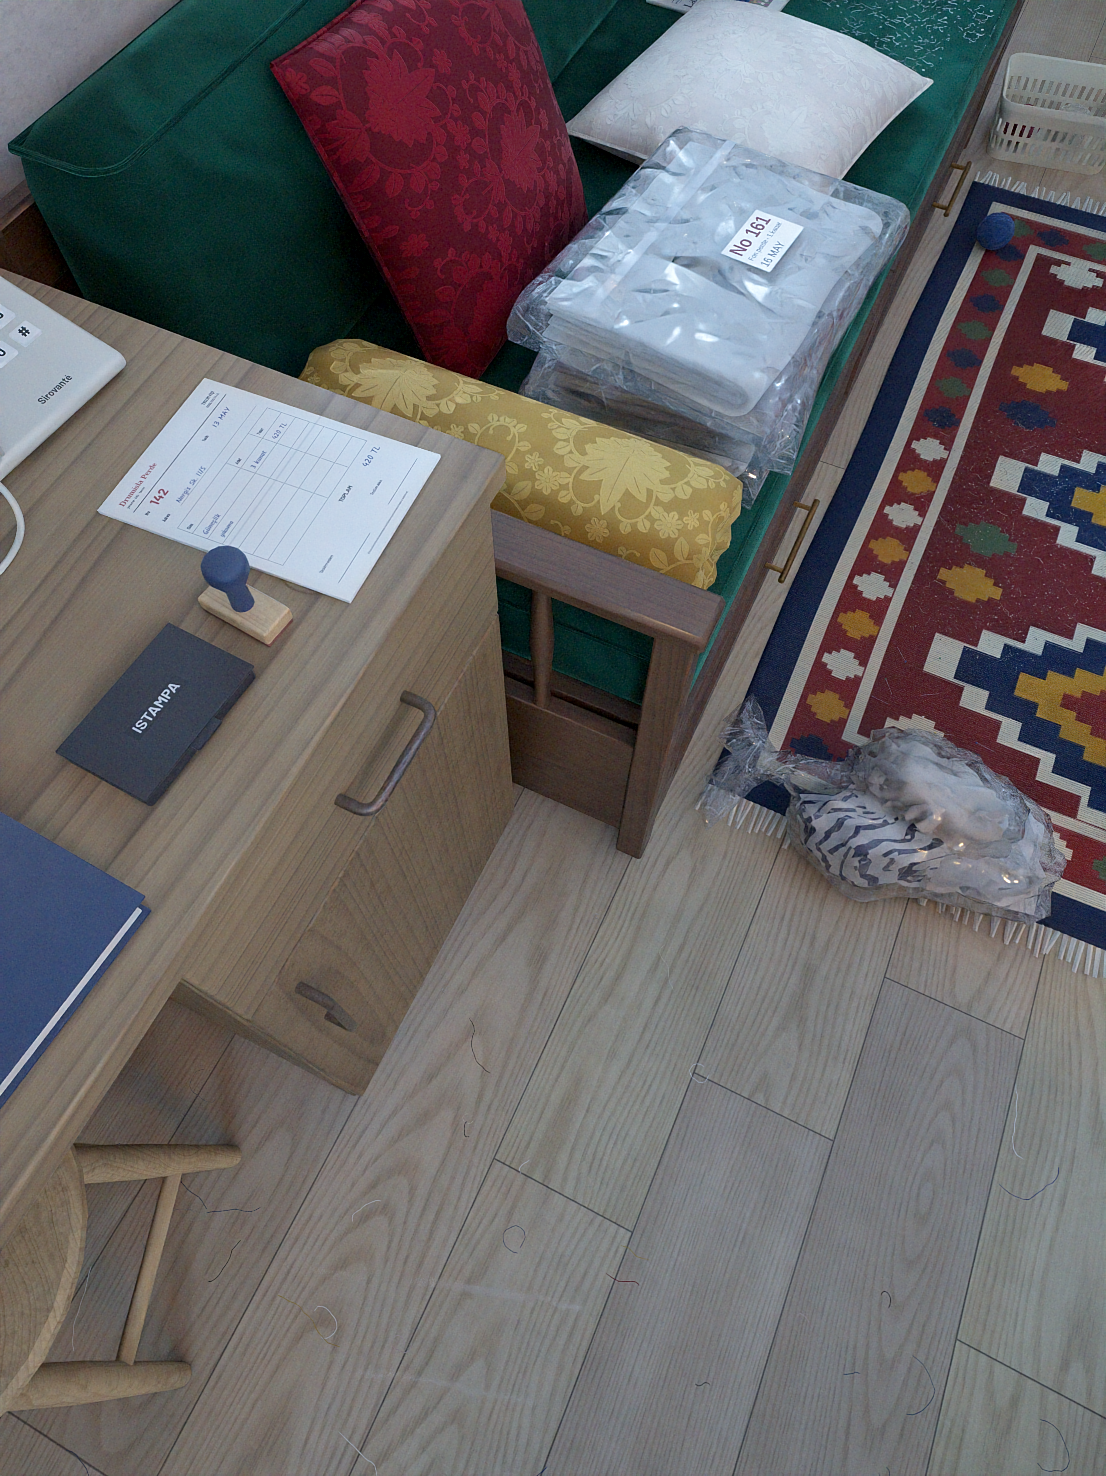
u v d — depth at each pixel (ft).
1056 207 6.786
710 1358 3.637
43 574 2.251
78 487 2.373
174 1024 4.196
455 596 2.589
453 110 3.324
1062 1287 3.749
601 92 4.577
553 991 4.263
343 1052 3.357
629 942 4.365
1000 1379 3.613
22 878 1.844
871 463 5.676
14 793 1.993
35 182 2.784
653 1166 3.937
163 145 2.790
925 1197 3.889
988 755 4.807
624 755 3.740
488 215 3.556
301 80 3.038
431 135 3.293
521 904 4.446
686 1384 3.600
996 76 7.516
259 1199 3.881
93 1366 2.961
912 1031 4.188
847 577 5.292
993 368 6.036
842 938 4.376
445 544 2.298
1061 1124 4.018
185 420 2.460
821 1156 3.957
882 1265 3.779
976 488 5.585
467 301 3.660
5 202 2.980
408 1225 3.838
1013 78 7.073
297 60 3.031
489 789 3.833
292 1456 3.501
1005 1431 3.541
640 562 3.079
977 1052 4.149
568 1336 3.667
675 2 5.300
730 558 3.605
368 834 2.695
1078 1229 3.841
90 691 2.105
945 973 4.304
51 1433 3.534
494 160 3.504
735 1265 3.777
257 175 3.151
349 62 3.096
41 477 2.387
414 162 3.294
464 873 4.010
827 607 5.199
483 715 3.318
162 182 2.812
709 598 2.840
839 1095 4.066
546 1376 3.610
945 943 4.367
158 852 1.933
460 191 3.438
